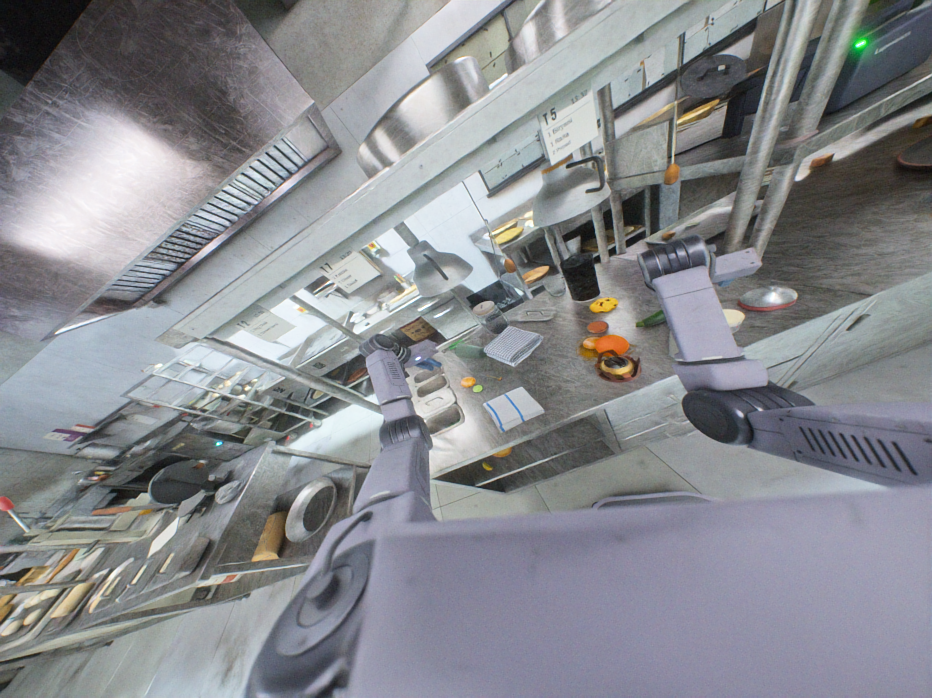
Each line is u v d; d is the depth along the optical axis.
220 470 1.398
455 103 0.306
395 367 0.570
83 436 2.822
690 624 0.056
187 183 1.108
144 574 0.913
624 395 0.563
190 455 2.860
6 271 1.194
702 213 0.904
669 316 0.340
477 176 1.952
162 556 0.941
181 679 1.380
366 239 0.365
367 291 2.467
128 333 2.259
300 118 1.058
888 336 0.668
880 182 0.634
